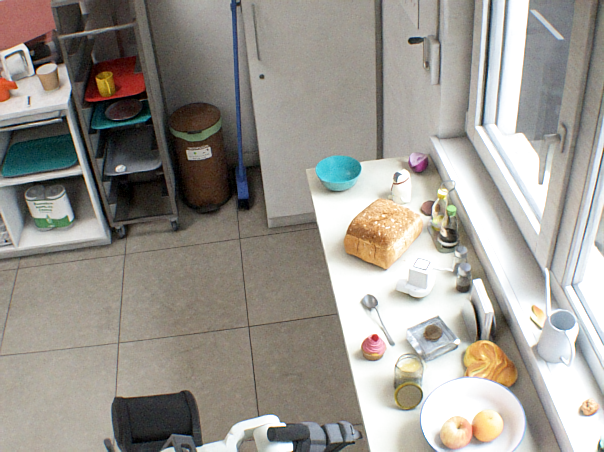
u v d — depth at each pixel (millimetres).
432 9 2183
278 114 3199
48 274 3468
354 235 2070
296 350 3014
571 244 1639
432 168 2445
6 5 3233
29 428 2738
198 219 3733
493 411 1586
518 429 1552
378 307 1965
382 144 3408
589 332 1584
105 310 3255
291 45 2989
